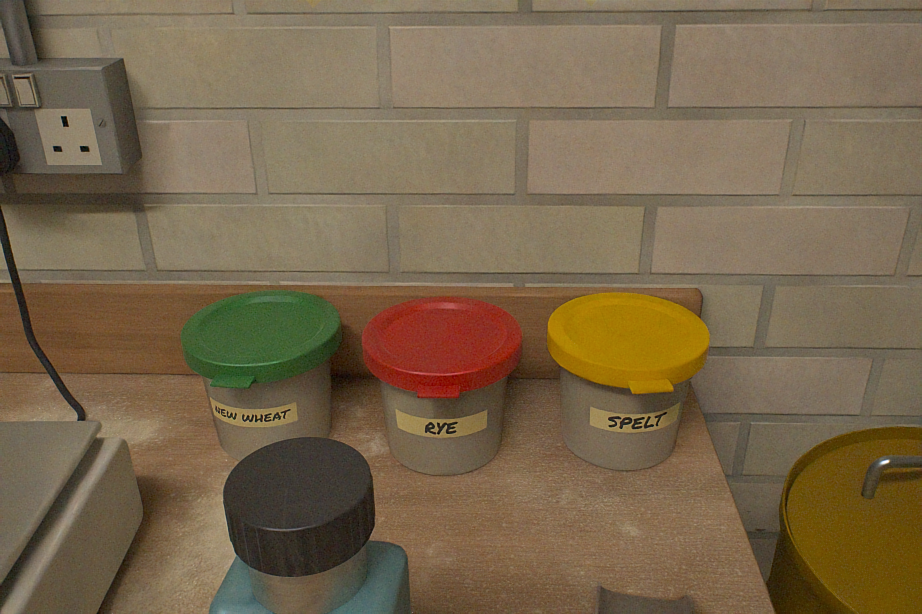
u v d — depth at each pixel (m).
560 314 0.685
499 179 0.727
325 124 0.710
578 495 0.649
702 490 0.652
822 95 0.683
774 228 0.737
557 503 0.641
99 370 0.808
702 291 0.768
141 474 0.677
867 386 0.808
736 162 0.711
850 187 0.717
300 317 0.694
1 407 0.764
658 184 0.723
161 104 0.708
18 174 0.742
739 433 0.839
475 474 0.672
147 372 0.807
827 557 0.629
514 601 0.556
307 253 0.767
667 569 0.580
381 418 0.742
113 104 0.672
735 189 0.722
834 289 0.762
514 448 0.702
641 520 0.623
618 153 0.712
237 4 0.668
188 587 0.570
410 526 0.620
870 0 0.648
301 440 0.398
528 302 0.756
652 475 0.669
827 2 0.650
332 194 0.739
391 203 0.741
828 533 0.651
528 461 0.686
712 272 0.759
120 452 0.570
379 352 0.635
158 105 0.709
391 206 0.742
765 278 0.760
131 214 0.756
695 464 0.680
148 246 0.770
